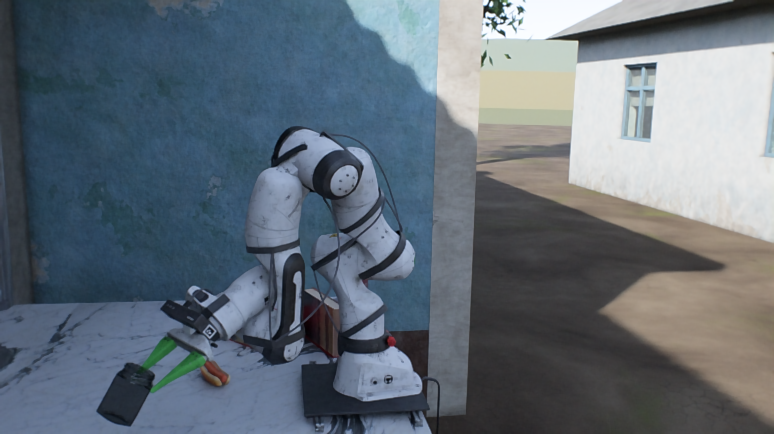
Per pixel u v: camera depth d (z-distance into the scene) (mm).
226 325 1356
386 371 1634
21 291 2732
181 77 2820
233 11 2809
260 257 1379
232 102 2872
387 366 1633
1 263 2298
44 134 2769
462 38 2991
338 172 1316
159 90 2814
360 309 1603
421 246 3129
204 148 2886
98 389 1698
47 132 2769
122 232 2889
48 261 2858
